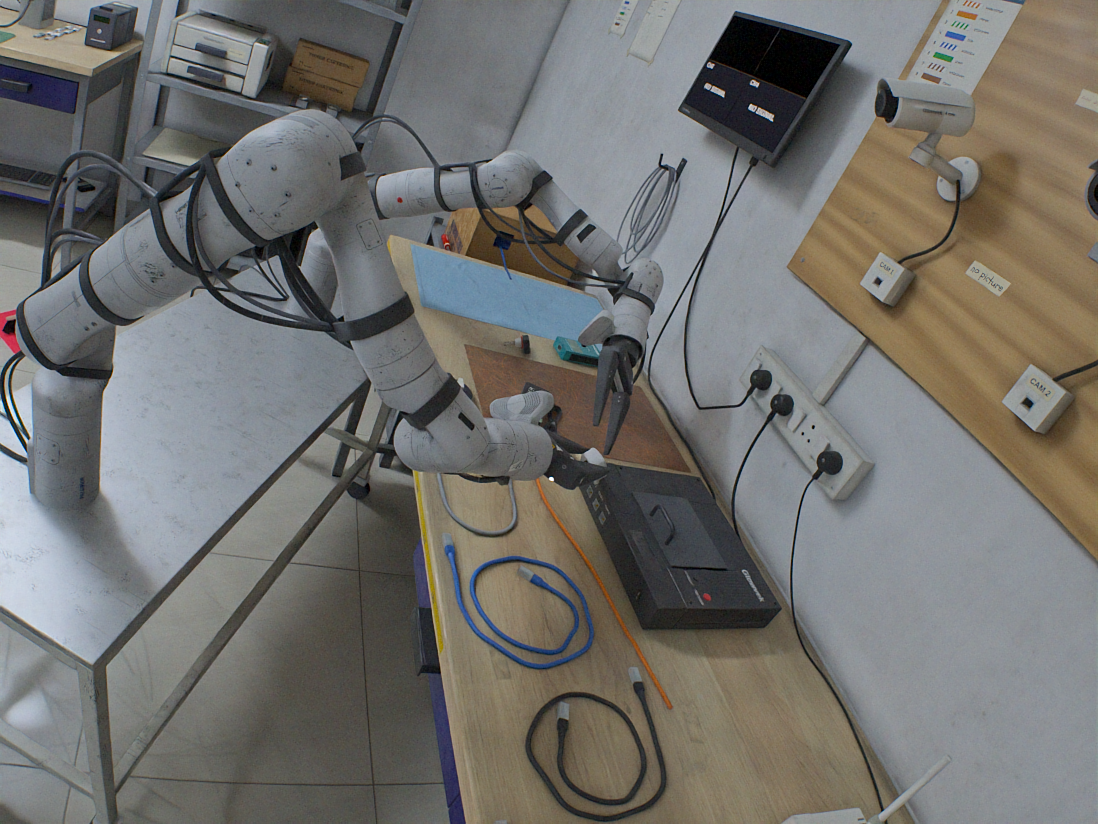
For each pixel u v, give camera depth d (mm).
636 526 994
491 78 2824
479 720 680
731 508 1192
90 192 2479
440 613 780
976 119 886
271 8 2421
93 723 767
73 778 899
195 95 2538
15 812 951
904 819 779
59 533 806
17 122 2364
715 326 1410
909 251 972
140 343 1189
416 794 1339
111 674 1247
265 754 1270
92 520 848
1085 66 730
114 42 2079
